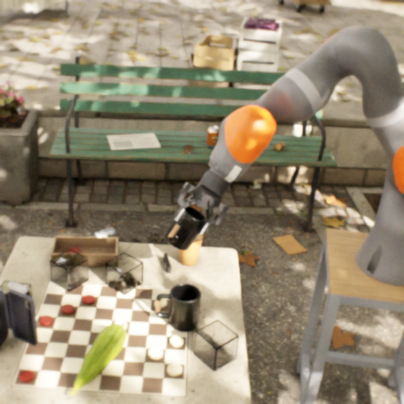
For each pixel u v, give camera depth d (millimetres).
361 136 3866
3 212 3430
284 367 2471
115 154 3176
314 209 3714
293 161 3250
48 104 3653
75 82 3424
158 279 1738
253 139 1508
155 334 1526
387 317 2805
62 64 3396
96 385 1357
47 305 1597
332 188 4010
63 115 3651
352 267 1896
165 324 1564
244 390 1376
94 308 1601
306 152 3373
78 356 1436
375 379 2435
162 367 1423
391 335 2690
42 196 3646
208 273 1781
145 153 3213
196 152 3270
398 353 2297
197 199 1565
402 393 2189
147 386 1366
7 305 1440
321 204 3784
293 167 3954
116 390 1348
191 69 3464
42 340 1475
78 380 1318
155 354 1449
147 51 6740
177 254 1860
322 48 1599
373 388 2388
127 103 3474
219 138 1554
